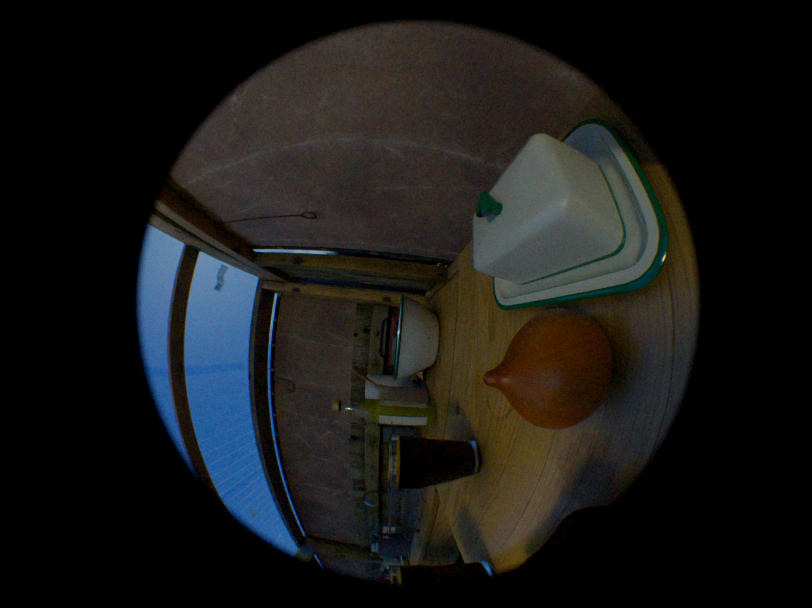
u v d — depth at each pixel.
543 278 0.141
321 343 0.981
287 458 0.797
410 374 0.488
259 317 0.800
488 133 0.161
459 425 0.281
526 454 0.117
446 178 0.257
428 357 0.480
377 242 0.506
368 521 0.712
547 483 0.079
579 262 0.095
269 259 0.547
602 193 0.061
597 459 0.052
